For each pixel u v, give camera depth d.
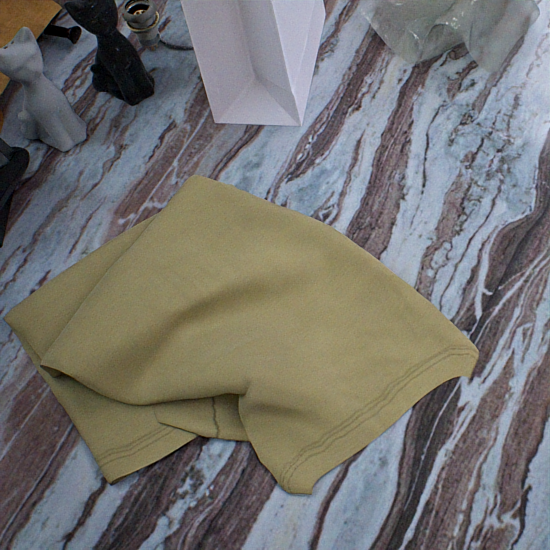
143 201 0.813
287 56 0.795
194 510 0.661
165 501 0.666
